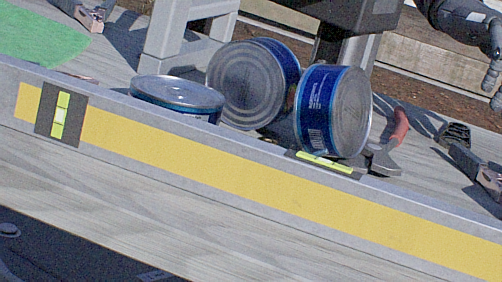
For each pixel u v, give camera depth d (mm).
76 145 862
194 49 1185
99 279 1780
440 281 807
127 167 856
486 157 1161
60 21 1241
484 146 1201
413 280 796
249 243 784
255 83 1016
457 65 4932
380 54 5032
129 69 1128
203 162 838
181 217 797
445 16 1119
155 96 921
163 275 1856
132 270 1844
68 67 1079
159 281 1831
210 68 1036
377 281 778
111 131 852
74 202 795
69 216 798
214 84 1037
